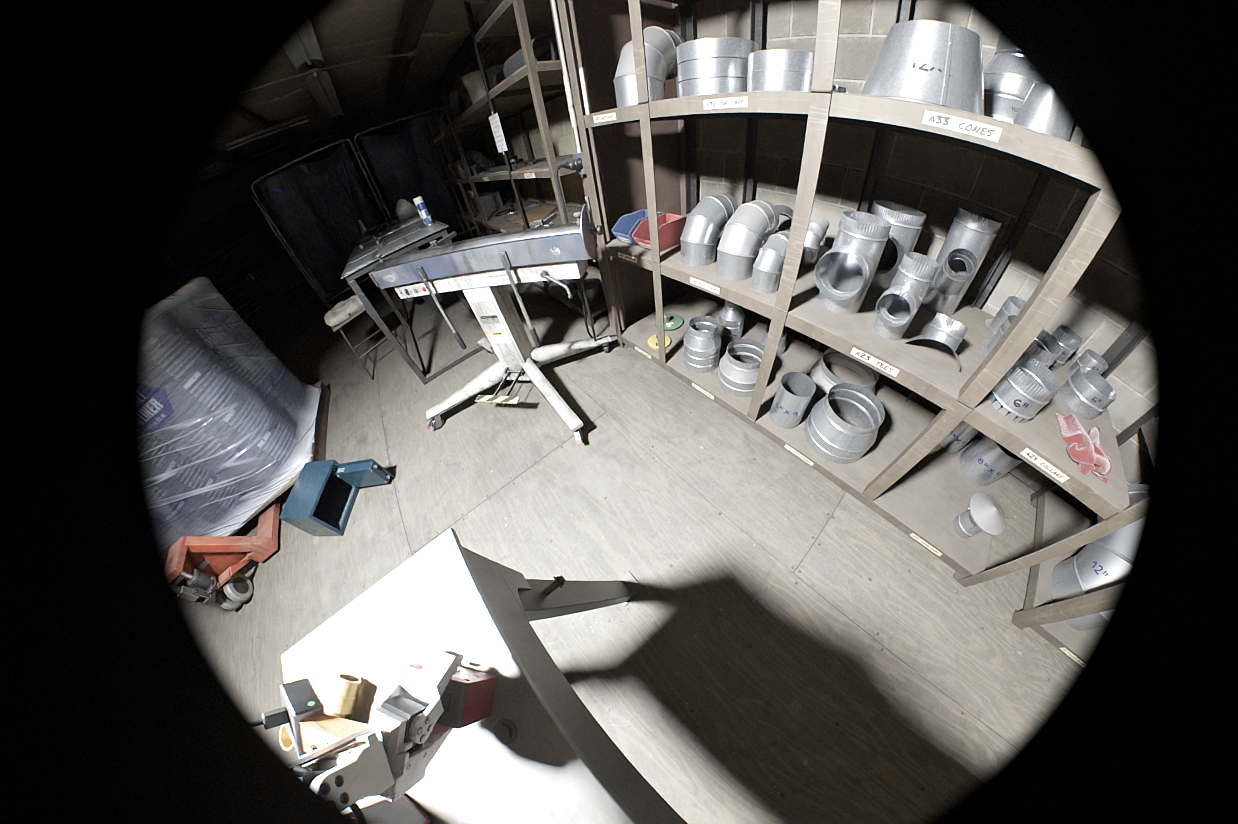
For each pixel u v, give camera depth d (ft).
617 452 4.683
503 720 0.676
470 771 0.558
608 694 2.555
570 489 4.309
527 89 4.757
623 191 4.914
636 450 4.677
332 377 7.233
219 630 2.376
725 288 3.435
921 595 2.738
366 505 4.262
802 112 1.706
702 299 6.970
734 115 3.843
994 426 1.806
